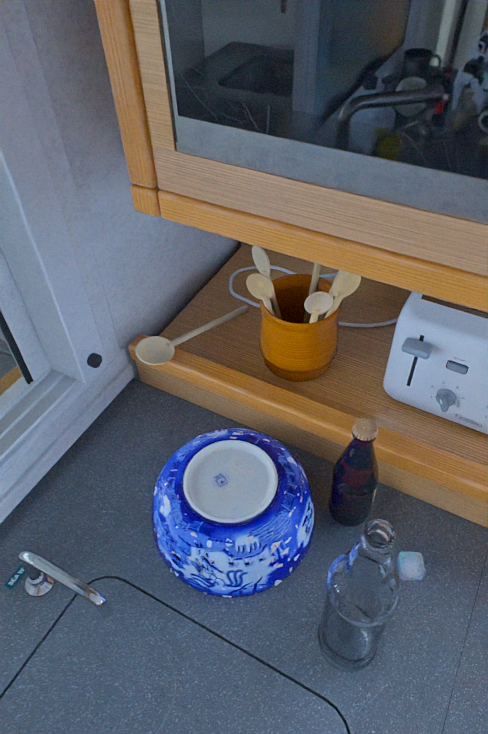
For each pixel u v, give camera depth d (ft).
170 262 3.169
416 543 2.463
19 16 1.811
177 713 2.051
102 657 2.188
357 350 3.065
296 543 2.293
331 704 2.074
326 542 2.478
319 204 1.797
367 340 3.116
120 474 2.754
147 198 2.120
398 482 2.610
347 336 3.143
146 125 1.922
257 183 1.862
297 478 2.390
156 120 1.897
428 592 2.317
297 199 1.826
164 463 2.790
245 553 2.185
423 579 2.354
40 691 2.116
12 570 2.437
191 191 2.028
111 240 2.639
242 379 2.758
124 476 2.745
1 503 2.497
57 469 2.786
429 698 2.058
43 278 2.299
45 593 2.355
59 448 2.728
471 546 2.448
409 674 2.113
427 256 1.730
